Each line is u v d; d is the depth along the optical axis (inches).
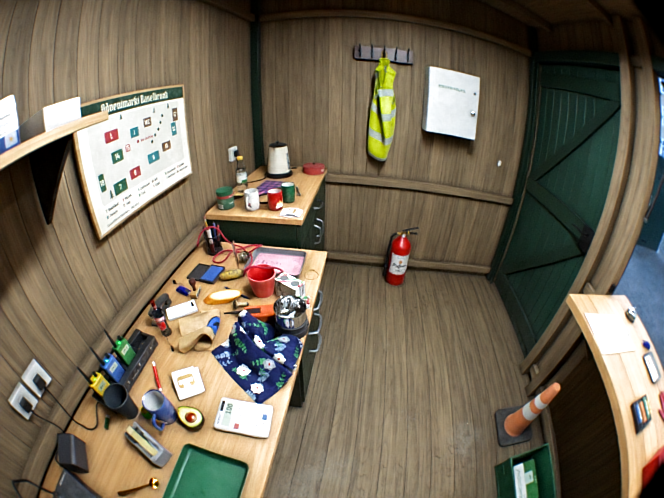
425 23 50.37
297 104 71.93
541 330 52.83
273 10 55.75
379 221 87.74
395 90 64.89
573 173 42.01
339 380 60.10
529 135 59.14
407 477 38.25
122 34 21.68
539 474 27.47
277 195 52.41
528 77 50.72
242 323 33.25
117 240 32.37
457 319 74.49
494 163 69.20
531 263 61.97
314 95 69.77
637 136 16.90
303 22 57.38
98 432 19.47
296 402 52.76
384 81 58.96
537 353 49.48
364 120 71.47
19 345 14.64
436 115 60.53
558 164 48.08
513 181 70.35
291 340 32.98
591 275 35.12
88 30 15.70
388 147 69.39
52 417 16.16
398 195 81.85
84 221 25.70
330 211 88.95
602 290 29.83
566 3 16.28
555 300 48.91
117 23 19.64
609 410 19.01
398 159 75.82
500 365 58.39
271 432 23.91
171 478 16.95
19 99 10.98
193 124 46.73
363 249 94.38
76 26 13.46
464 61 54.98
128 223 34.40
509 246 77.73
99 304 29.04
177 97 37.65
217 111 54.37
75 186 23.28
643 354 15.05
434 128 62.57
